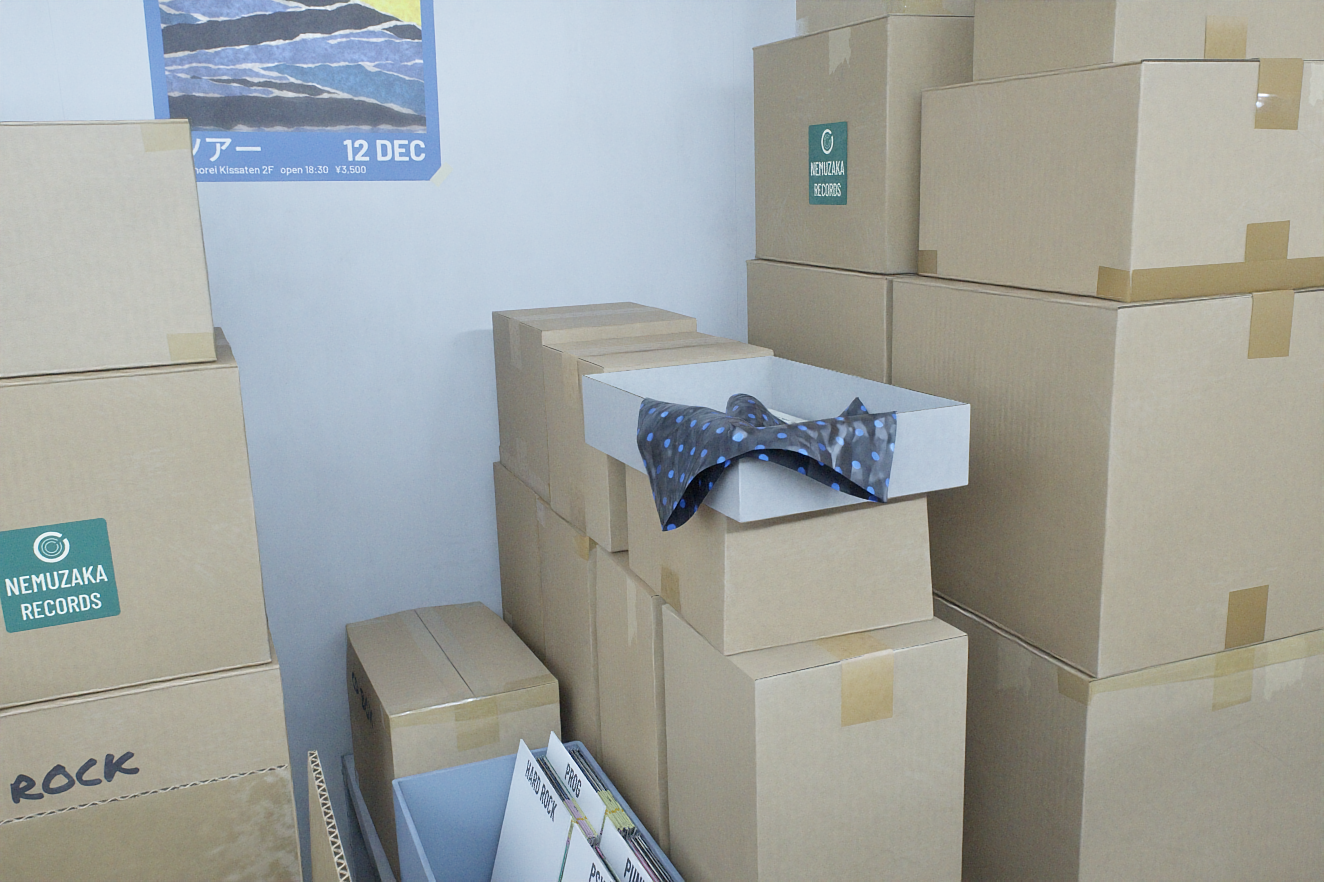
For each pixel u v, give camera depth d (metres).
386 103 1.623
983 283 1.224
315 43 1.574
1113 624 1.076
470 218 1.699
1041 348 1.101
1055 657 1.137
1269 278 1.071
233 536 1.139
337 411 1.683
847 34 1.361
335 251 1.638
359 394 1.689
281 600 1.706
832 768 0.987
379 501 1.731
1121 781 1.130
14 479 1.057
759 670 0.956
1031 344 1.113
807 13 1.528
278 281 1.618
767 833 0.974
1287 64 1.030
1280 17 1.103
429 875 1.110
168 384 1.090
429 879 1.104
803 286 1.513
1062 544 1.106
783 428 0.906
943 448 0.989
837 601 1.010
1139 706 1.116
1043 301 1.092
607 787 1.267
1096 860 1.142
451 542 1.785
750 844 0.984
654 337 1.421
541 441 1.450
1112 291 1.037
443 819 1.317
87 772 1.124
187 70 1.524
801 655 0.982
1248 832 1.206
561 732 1.510
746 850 0.993
